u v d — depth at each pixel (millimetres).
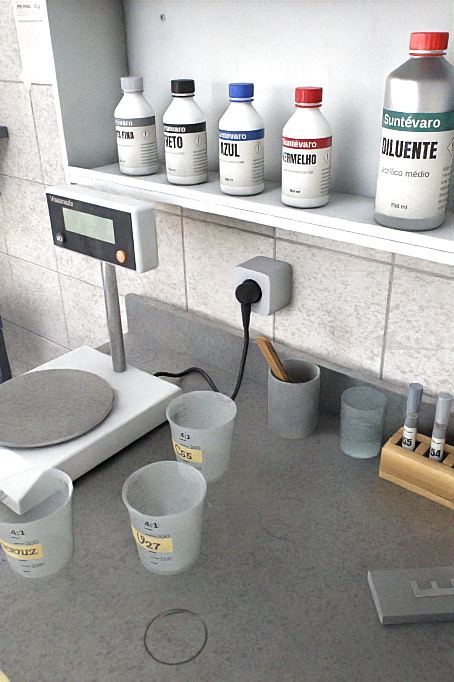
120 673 600
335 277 928
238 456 890
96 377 974
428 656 609
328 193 800
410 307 866
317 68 817
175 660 610
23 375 984
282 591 681
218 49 904
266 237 985
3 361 1489
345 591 679
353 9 758
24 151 1319
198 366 1120
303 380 956
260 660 609
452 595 655
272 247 984
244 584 690
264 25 843
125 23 1000
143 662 609
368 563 713
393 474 826
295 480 842
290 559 720
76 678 596
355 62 781
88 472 865
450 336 843
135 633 638
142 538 681
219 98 935
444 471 776
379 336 917
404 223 697
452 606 643
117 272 1267
